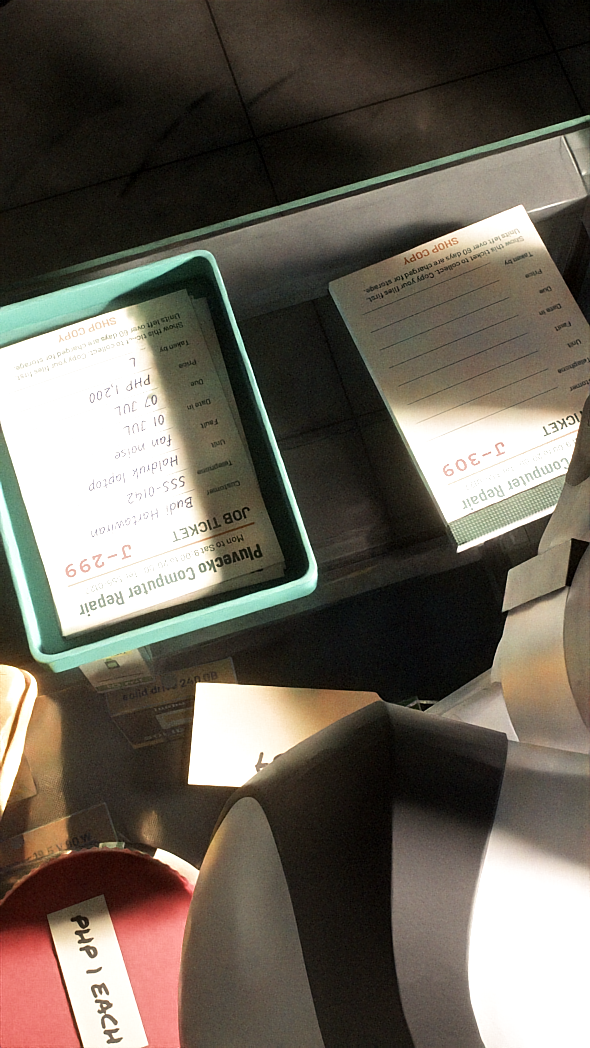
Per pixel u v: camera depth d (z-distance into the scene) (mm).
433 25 1863
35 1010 473
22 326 709
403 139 1808
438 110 1820
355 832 238
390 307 697
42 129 1836
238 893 252
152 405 688
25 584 664
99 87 1853
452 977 215
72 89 1854
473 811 243
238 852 258
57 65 1867
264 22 1876
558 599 359
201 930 261
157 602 655
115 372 695
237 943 246
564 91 1821
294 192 1790
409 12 1871
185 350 698
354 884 230
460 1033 205
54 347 701
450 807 242
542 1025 214
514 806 249
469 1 1873
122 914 482
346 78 1842
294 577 661
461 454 670
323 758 259
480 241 706
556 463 666
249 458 679
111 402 689
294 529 668
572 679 346
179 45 1869
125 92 1849
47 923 482
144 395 690
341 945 224
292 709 642
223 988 247
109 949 479
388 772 246
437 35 1857
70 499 674
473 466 668
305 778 256
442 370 684
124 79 1856
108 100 1846
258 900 246
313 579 644
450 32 1858
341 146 1809
